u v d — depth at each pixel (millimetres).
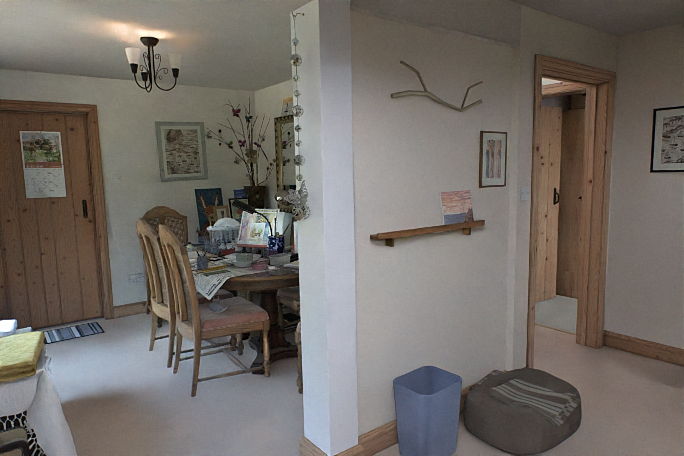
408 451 2279
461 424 2606
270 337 3521
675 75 3176
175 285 3290
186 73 4342
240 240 4087
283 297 3754
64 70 4108
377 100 2187
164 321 4553
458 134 2546
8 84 4027
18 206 4236
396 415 2316
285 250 4071
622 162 3490
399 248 2354
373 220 2235
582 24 3104
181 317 3128
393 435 2419
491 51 2653
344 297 2106
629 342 3549
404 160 2323
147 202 4790
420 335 2503
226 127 5222
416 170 2379
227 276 3086
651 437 2442
